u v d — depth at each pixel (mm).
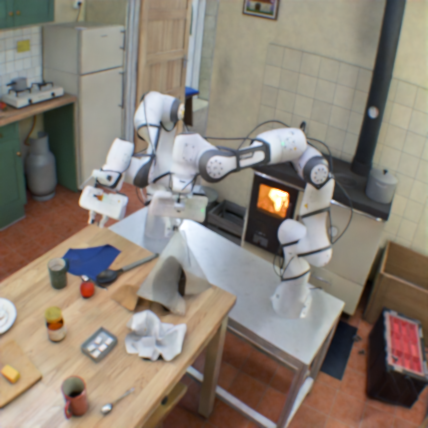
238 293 1807
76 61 3137
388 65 2283
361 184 2521
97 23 3452
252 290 1836
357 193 2394
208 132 3427
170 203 1350
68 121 3416
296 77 2831
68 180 3716
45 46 3284
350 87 2645
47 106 3007
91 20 3660
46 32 3216
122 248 1793
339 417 1996
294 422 1959
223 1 2907
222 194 3585
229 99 3204
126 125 3945
